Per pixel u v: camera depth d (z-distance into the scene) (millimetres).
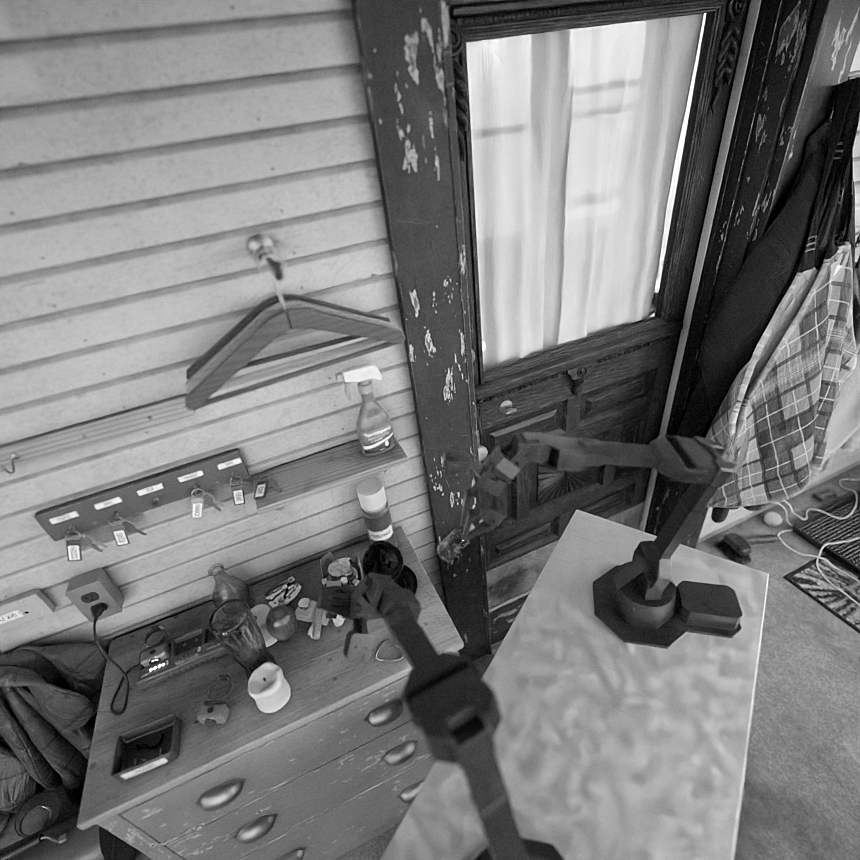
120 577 1098
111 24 653
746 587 1068
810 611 1860
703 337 1438
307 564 1287
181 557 1134
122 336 849
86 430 887
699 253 1463
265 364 977
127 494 983
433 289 1005
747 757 1497
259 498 1013
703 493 839
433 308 1027
